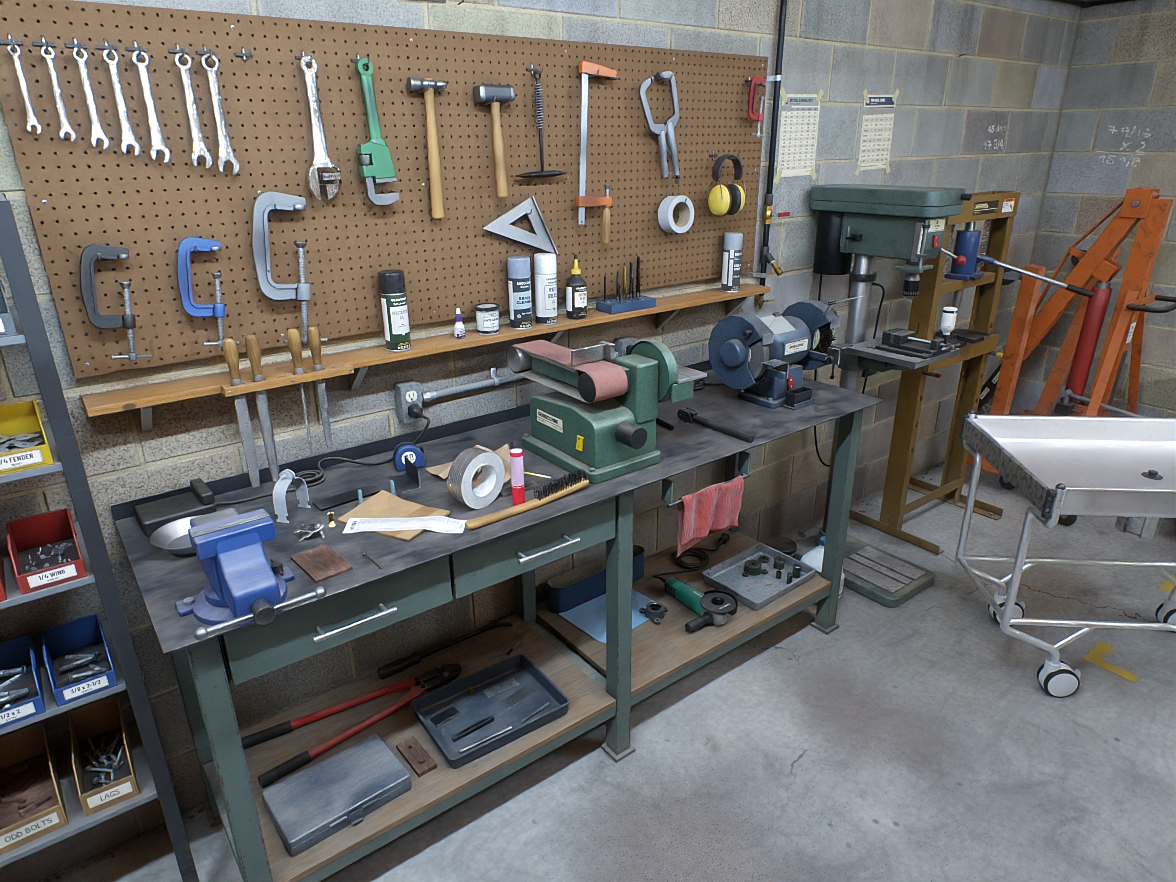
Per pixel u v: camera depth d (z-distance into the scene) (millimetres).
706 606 2424
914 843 1938
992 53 3359
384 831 1752
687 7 2291
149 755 1631
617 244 2358
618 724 2173
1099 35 3683
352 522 1691
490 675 2214
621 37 2181
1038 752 2220
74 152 1478
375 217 1874
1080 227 3936
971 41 3235
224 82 1597
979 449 2534
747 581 2697
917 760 2197
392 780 1818
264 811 1794
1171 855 1897
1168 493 2080
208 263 1677
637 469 1949
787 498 3392
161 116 1547
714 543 2962
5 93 1392
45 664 1509
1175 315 3698
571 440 1945
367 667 2278
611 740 2217
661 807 2052
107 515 1724
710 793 2094
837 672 2563
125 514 1731
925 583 3006
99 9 1440
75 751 1689
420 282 1996
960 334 3335
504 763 1933
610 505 1893
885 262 3322
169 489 1789
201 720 1917
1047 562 2705
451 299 2065
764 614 2515
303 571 1509
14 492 1603
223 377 1737
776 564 2765
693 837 1963
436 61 1854
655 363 1897
